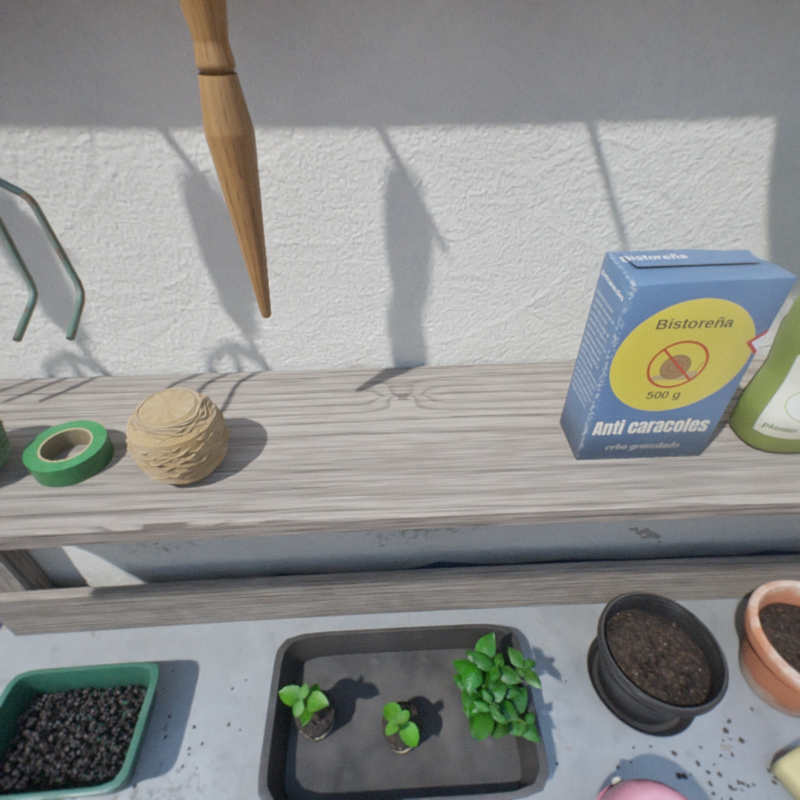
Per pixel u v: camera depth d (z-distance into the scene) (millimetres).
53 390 524
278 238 463
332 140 415
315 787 631
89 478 433
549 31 377
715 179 451
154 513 405
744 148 436
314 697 609
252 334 526
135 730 630
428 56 382
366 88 393
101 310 501
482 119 411
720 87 406
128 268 475
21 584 720
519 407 502
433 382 533
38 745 669
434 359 558
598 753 661
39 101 389
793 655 668
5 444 429
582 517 416
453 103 402
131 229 452
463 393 519
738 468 440
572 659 748
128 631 783
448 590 765
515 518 413
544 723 686
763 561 760
